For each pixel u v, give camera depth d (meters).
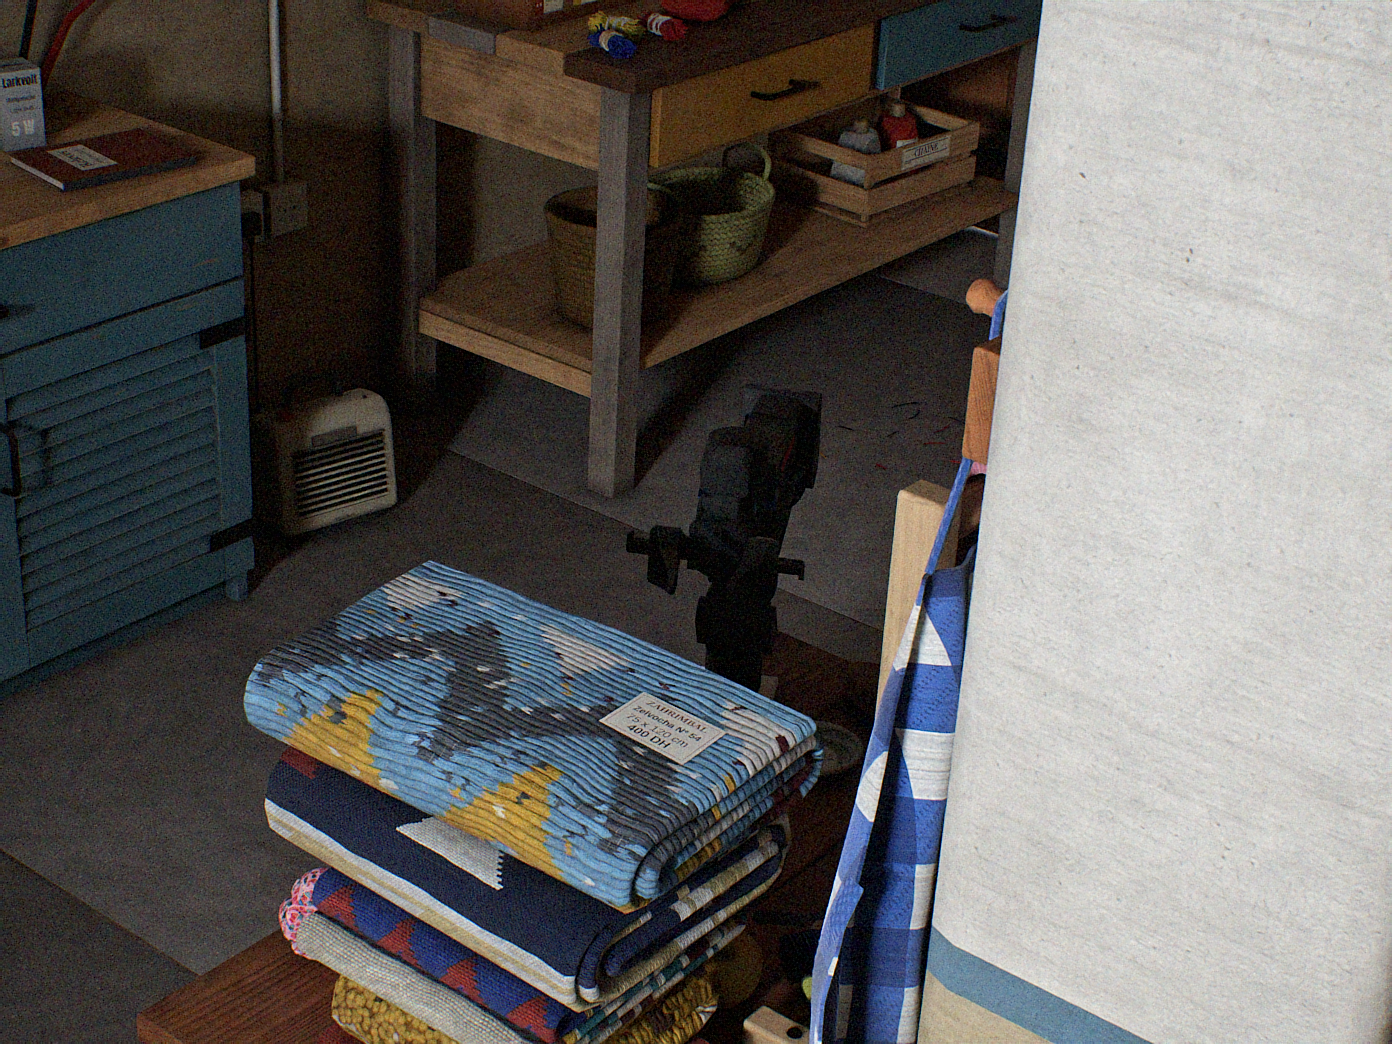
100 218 3.175
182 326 3.374
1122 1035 1.381
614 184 3.830
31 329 3.159
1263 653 1.231
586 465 4.200
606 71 3.721
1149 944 1.345
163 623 3.613
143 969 2.873
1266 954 1.295
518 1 3.862
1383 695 1.194
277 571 3.789
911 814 1.549
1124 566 1.268
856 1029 1.617
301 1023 2.008
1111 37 1.166
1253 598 1.223
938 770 1.538
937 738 1.529
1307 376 1.161
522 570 3.835
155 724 3.365
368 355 4.339
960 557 1.819
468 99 4.000
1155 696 1.284
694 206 4.527
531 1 3.859
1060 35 1.186
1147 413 1.226
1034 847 1.375
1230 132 1.143
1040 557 1.301
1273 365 1.170
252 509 3.610
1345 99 1.100
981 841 1.400
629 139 3.785
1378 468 1.153
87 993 2.827
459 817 1.691
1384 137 1.094
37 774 3.236
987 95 5.261
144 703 3.413
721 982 2.015
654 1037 1.895
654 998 1.824
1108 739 1.314
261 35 3.874
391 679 1.759
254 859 3.086
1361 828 1.229
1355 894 1.246
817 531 4.017
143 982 2.851
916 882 1.567
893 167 4.683
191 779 3.245
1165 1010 1.354
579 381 4.051
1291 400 1.171
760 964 2.037
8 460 3.201
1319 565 1.192
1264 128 1.131
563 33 3.876
